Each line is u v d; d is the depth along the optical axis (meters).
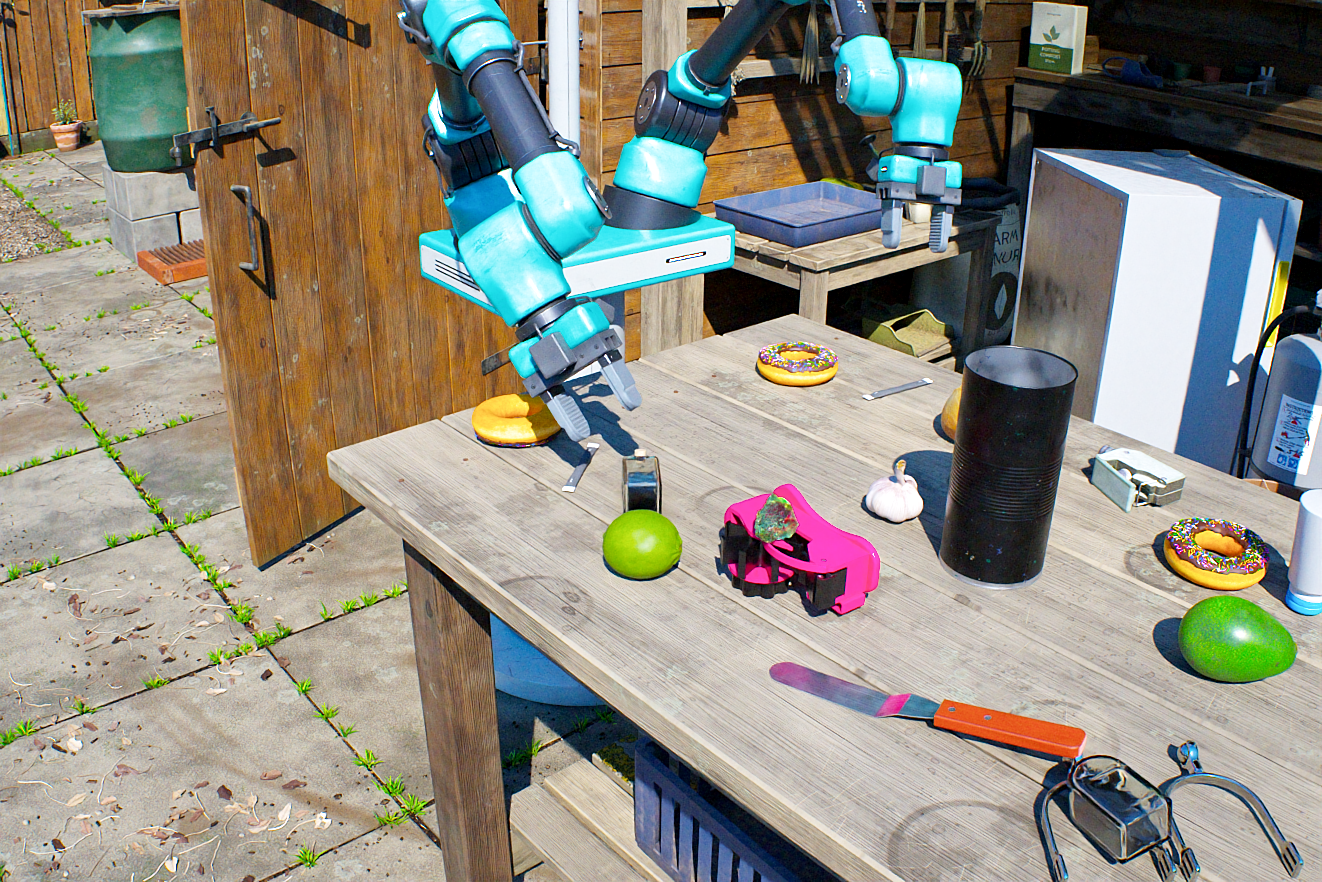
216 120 2.058
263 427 2.352
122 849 1.662
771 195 3.135
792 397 1.401
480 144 1.695
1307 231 3.468
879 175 1.390
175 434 3.103
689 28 2.929
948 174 1.361
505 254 1.094
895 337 3.283
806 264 2.746
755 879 1.356
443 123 1.642
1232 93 3.455
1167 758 0.782
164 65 4.395
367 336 2.586
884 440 1.289
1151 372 2.364
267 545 2.432
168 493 2.780
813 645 0.928
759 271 2.904
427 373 2.812
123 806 1.753
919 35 3.453
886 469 1.226
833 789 0.766
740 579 0.998
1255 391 2.419
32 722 1.930
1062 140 4.350
